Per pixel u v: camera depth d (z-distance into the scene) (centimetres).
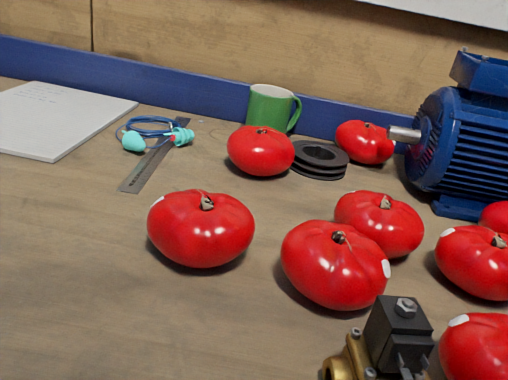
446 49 78.9
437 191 64.7
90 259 41.9
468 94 61.9
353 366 31.6
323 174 69.0
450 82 81.6
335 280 38.0
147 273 41.6
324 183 67.5
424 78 81.6
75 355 32.2
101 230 46.4
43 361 31.3
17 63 82.7
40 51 81.4
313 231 41.4
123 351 33.3
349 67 81.6
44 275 38.9
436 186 64.7
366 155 73.9
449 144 59.5
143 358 33.1
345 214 49.4
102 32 81.6
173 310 38.0
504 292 43.9
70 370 31.0
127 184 55.8
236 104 83.7
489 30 76.9
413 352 28.1
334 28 78.5
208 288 41.3
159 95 83.9
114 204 51.3
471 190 63.2
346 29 78.4
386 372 28.9
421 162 65.6
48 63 82.3
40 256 41.0
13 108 69.2
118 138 67.2
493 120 59.5
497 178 62.3
